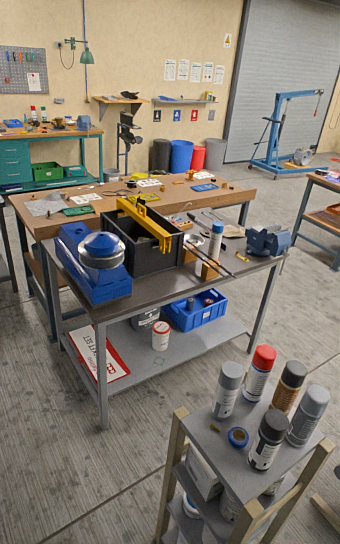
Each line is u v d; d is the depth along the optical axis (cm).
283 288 345.8
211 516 106.9
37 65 437.6
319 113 790.0
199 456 107.6
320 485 187.5
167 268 188.3
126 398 222.8
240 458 95.1
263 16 579.8
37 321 273.7
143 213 181.0
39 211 235.3
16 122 448.5
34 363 238.8
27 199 250.5
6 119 442.1
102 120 523.7
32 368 235.1
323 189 627.3
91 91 493.1
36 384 224.7
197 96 596.3
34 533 156.9
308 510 176.3
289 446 99.4
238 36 580.8
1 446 188.8
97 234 146.3
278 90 683.6
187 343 243.1
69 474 180.3
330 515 171.5
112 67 492.7
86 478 179.5
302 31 642.9
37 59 434.2
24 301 292.2
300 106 742.5
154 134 586.5
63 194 255.9
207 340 247.5
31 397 216.3
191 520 129.7
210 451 96.0
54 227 209.6
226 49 581.6
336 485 188.2
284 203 546.6
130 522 164.6
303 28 640.6
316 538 165.9
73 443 194.4
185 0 502.3
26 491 171.3
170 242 170.3
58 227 211.1
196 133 634.6
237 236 228.8
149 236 211.9
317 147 848.8
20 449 188.5
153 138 589.3
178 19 510.7
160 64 530.4
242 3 555.3
